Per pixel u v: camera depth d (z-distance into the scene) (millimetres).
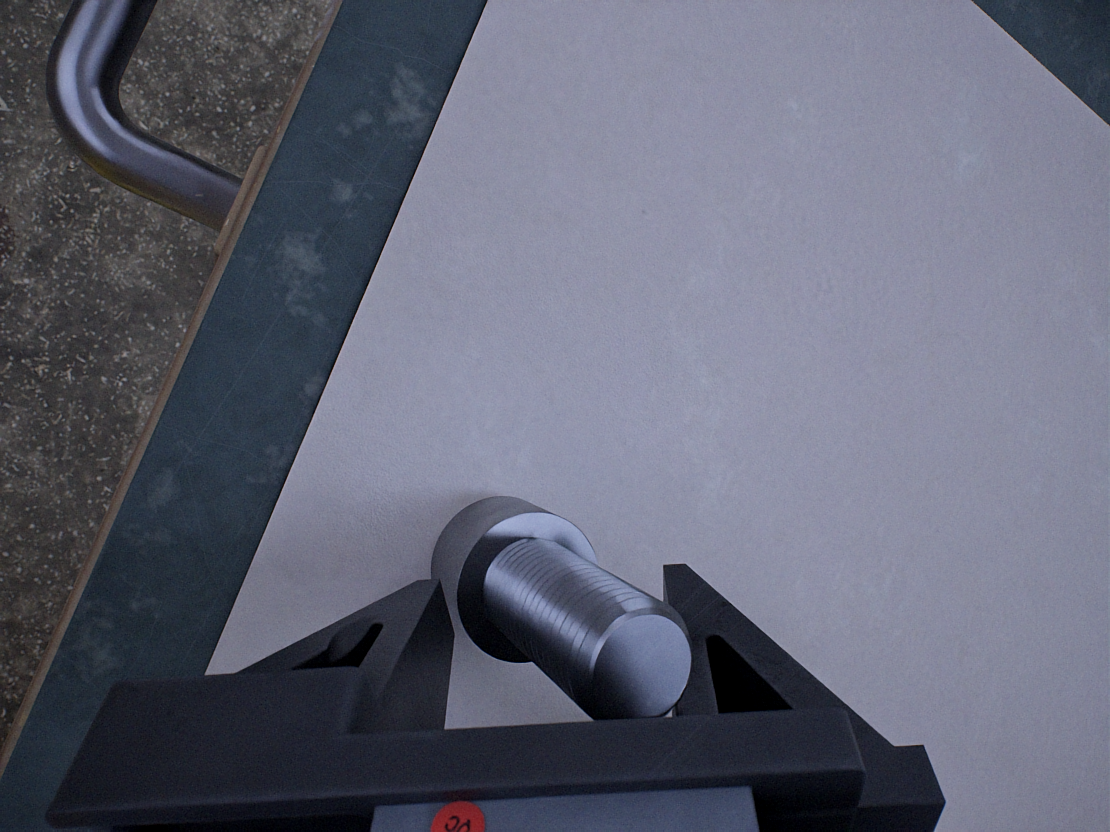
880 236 214
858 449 215
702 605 132
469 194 166
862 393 214
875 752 109
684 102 186
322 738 89
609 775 83
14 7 831
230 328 151
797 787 84
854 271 211
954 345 228
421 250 163
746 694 127
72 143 198
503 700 177
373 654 113
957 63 221
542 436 177
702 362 193
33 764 142
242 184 205
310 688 94
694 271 190
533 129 171
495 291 170
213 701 94
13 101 836
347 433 159
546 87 172
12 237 843
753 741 85
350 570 161
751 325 198
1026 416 242
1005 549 242
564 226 176
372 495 162
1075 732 262
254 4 924
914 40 214
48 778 143
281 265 154
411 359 163
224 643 152
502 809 83
